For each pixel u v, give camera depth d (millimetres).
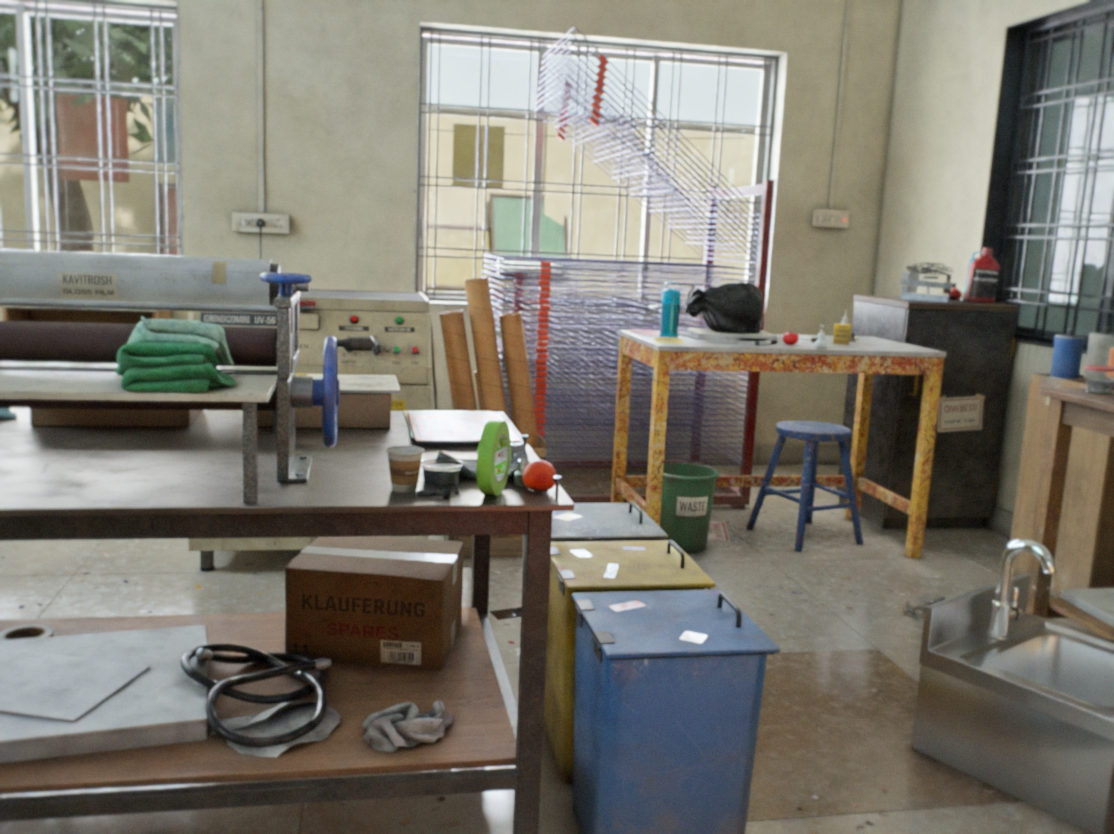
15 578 3204
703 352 3524
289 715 1857
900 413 4089
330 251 4767
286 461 1686
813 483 4160
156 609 3000
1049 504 2878
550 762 2226
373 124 4699
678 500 3712
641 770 1770
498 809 2035
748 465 4401
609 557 2226
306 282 1704
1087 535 3305
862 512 4380
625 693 1732
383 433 2128
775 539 3995
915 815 2080
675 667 1740
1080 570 3336
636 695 1737
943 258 4681
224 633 2238
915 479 3798
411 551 2231
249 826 1941
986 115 4368
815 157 5123
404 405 3320
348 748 1767
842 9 5010
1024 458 3622
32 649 2017
